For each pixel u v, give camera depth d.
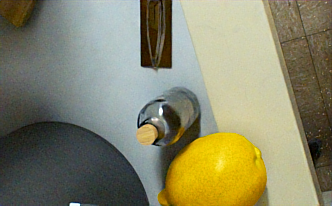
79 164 0.454
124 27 0.487
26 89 0.533
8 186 0.381
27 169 0.411
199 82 0.476
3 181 0.384
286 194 0.474
